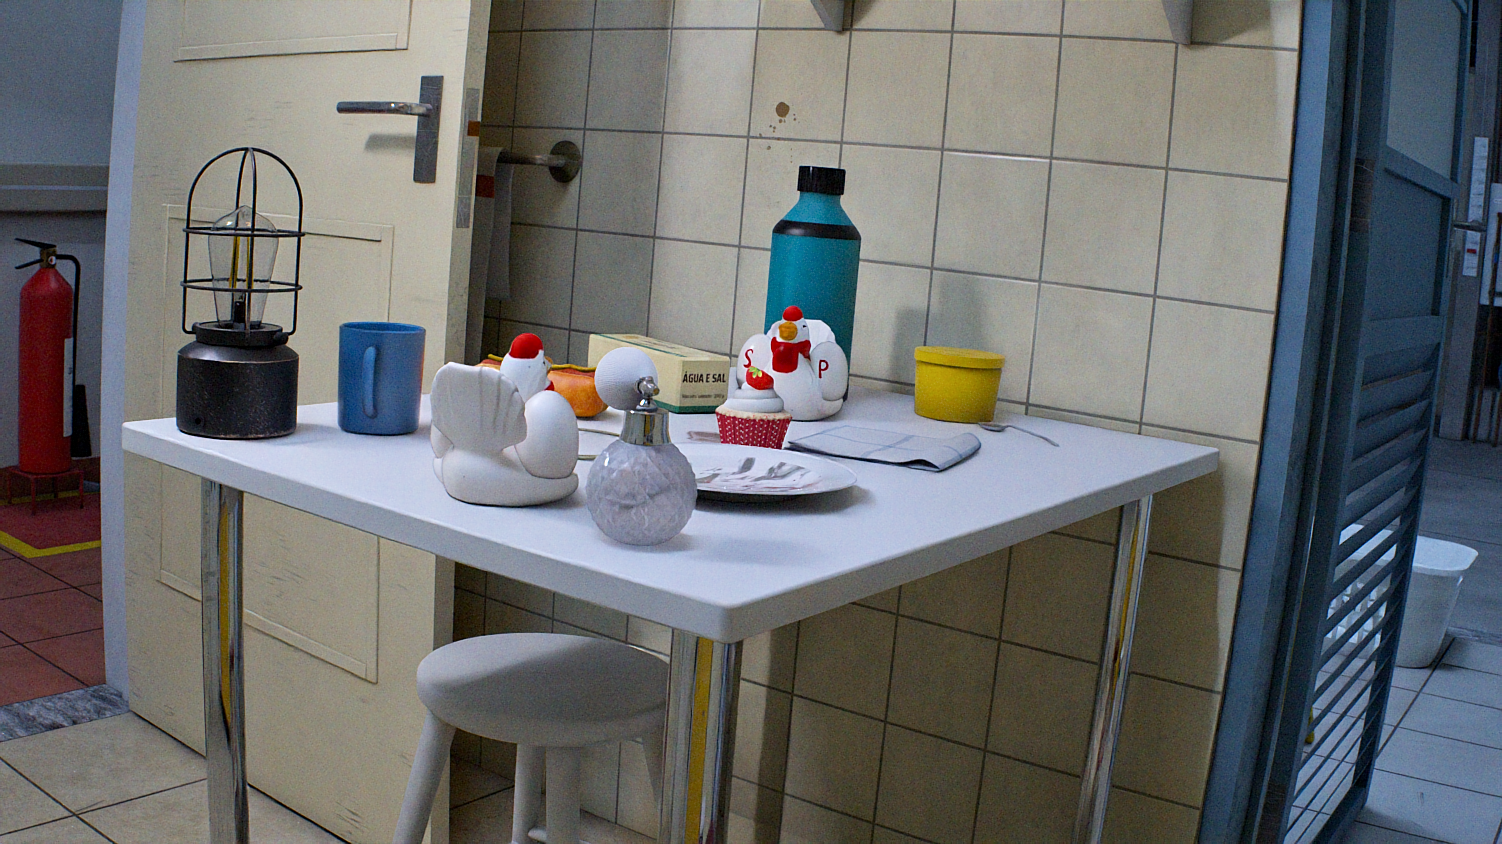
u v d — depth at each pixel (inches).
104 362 96.06
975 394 64.77
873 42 73.56
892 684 75.98
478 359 86.88
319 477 42.69
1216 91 63.70
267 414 47.49
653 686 61.53
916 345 73.65
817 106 75.77
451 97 70.20
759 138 77.98
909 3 72.20
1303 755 107.60
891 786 76.48
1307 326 62.99
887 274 74.26
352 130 75.04
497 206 86.57
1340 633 142.95
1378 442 79.78
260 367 47.01
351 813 79.80
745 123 78.41
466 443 40.86
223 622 49.21
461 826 85.12
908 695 75.48
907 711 75.58
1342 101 63.78
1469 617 152.95
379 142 73.72
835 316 66.15
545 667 62.87
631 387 38.54
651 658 65.13
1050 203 68.89
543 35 86.19
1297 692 70.06
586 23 84.21
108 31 150.81
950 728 74.21
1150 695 67.86
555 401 41.16
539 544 37.39
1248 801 69.12
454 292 71.54
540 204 87.25
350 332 49.53
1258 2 62.11
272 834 80.46
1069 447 60.78
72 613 114.44
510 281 89.12
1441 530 203.02
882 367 74.86
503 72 88.26
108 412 96.20
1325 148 61.87
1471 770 104.92
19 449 144.76
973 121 70.80
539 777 68.32
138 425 47.90
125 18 92.32
